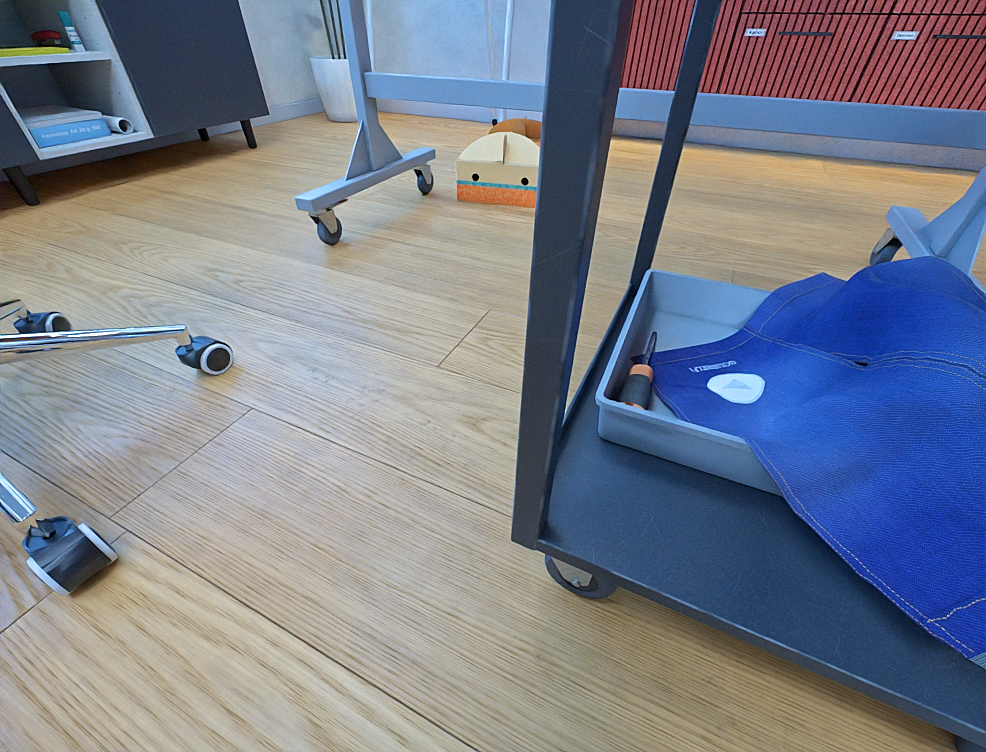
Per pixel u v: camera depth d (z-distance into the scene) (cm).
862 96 163.9
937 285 43.3
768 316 56.4
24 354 54.4
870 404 35.7
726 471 40.4
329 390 68.8
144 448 59.4
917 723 36.9
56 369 72.3
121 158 175.6
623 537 36.6
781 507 39.0
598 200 19.9
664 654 40.7
